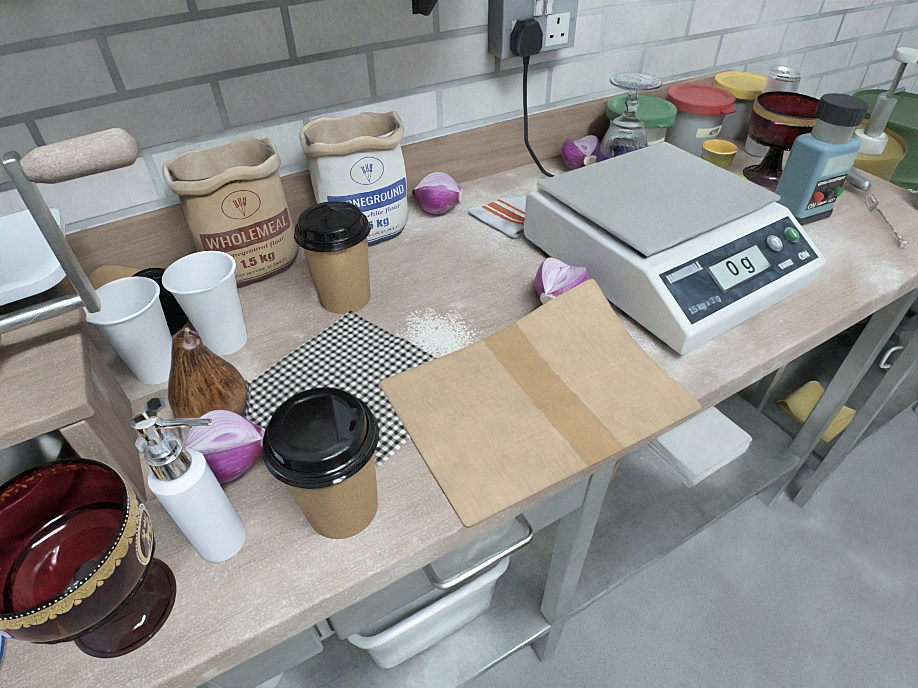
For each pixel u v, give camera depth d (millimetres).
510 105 973
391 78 837
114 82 662
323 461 410
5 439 406
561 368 645
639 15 992
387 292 766
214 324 638
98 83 654
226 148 736
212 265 659
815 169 803
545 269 704
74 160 376
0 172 655
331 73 788
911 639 1211
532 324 681
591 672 1192
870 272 781
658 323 658
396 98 861
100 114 675
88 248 741
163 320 615
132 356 604
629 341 667
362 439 431
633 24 998
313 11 727
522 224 863
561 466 548
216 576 475
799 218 856
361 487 457
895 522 1427
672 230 677
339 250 651
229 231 712
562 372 641
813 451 1404
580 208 720
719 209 713
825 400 1206
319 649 597
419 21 806
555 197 774
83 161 379
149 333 596
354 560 485
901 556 1357
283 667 580
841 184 843
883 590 1297
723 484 1276
